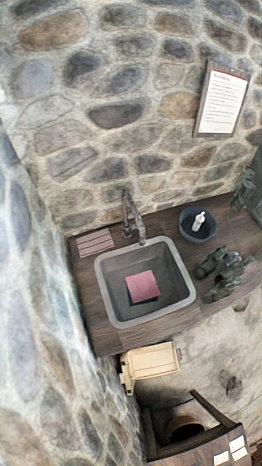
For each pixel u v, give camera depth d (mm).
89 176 683
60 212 798
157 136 630
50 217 767
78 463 99
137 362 1276
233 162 897
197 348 1319
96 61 314
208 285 806
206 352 1288
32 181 590
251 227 974
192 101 503
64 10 127
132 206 571
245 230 964
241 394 968
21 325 278
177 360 1231
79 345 581
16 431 80
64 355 400
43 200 691
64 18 152
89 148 582
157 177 826
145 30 249
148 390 1129
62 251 821
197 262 872
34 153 513
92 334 702
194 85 445
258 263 846
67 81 347
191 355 1288
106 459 173
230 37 240
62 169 603
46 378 272
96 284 828
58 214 806
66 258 888
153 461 276
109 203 883
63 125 466
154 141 648
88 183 726
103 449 211
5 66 216
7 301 280
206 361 1239
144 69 375
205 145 733
